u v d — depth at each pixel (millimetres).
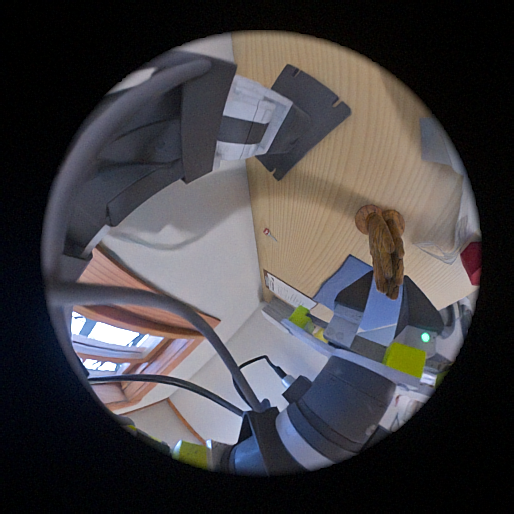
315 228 235
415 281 108
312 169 157
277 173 196
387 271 61
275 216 294
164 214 158
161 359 293
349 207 156
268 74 56
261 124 60
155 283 190
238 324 851
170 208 162
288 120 80
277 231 329
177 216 181
